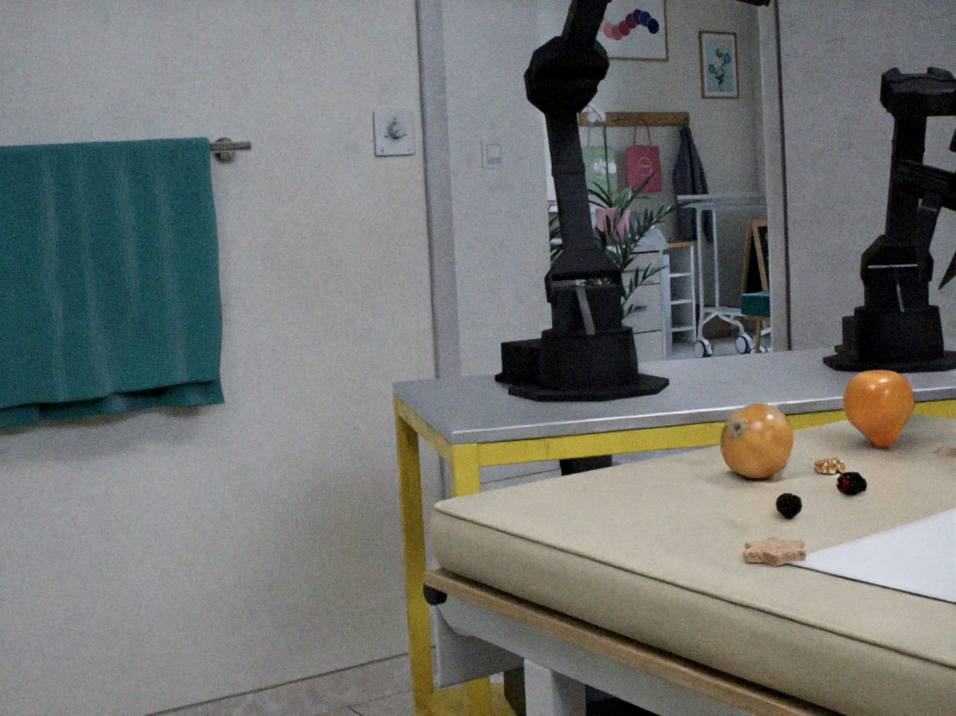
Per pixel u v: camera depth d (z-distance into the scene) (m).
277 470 2.493
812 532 1.065
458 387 1.923
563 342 1.775
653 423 1.608
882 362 1.874
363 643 2.619
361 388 2.577
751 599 0.926
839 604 0.880
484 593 1.211
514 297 4.273
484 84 4.153
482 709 1.604
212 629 2.442
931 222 1.376
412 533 2.017
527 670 1.189
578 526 1.136
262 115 2.423
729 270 9.058
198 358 2.303
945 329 2.760
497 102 4.184
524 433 1.577
